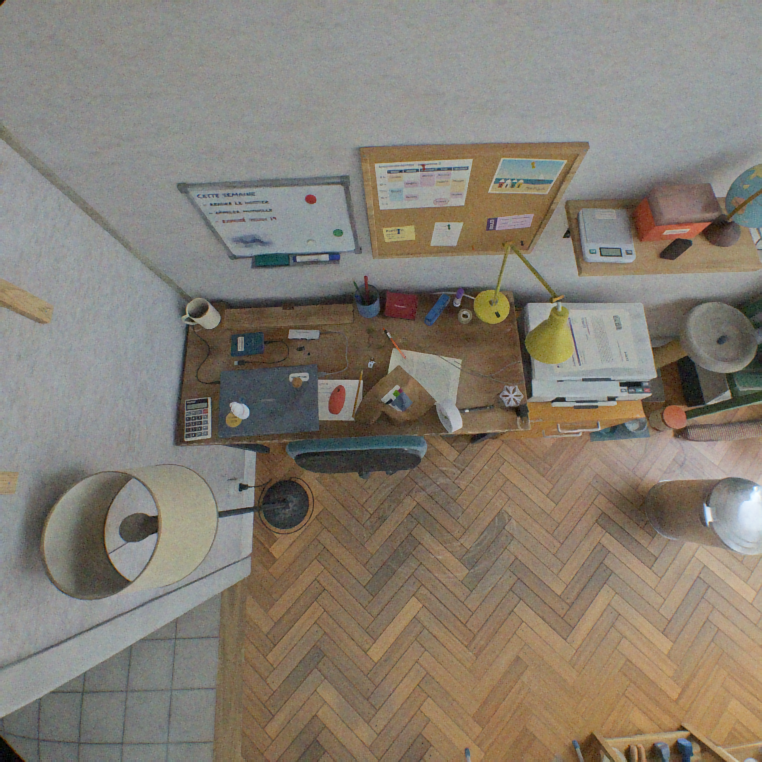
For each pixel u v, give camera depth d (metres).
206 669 1.703
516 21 0.593
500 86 0.694
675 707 1.688
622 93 0.716
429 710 1.676
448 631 1.763
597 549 1.865
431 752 1.634
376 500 1.917
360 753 1.630
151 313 1.180
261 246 1.102
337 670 1.714
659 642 1.758
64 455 0.842
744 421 2.045
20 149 0.745
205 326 1.333
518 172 0.878
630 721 1.672
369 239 1.116
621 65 0.665
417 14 0.578
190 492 0.843
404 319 1.380
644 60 0.659
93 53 0.599
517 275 1.355
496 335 1.368
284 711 1.668
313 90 0.683
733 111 0.761
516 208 0.997
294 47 0.613
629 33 0.616
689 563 1.852
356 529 1.879
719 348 1.532
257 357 1.336
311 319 1.376
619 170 0.902
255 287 1.342
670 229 0.916
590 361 1.338
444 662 1.728
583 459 1.982
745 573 1.841
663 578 1.832
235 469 1.749
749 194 0.817
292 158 0.824
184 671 1.699
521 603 1.798
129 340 1.074
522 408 1.245
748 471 1.974
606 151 0.846
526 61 0.653
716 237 0.949
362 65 0.646
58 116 0.696
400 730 1.655
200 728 1.641
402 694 1.692
